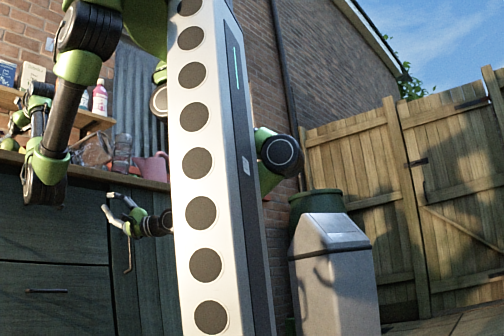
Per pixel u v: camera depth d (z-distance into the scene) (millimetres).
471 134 2806
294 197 3067
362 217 3332
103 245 1229
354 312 1979
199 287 672
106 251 1233
